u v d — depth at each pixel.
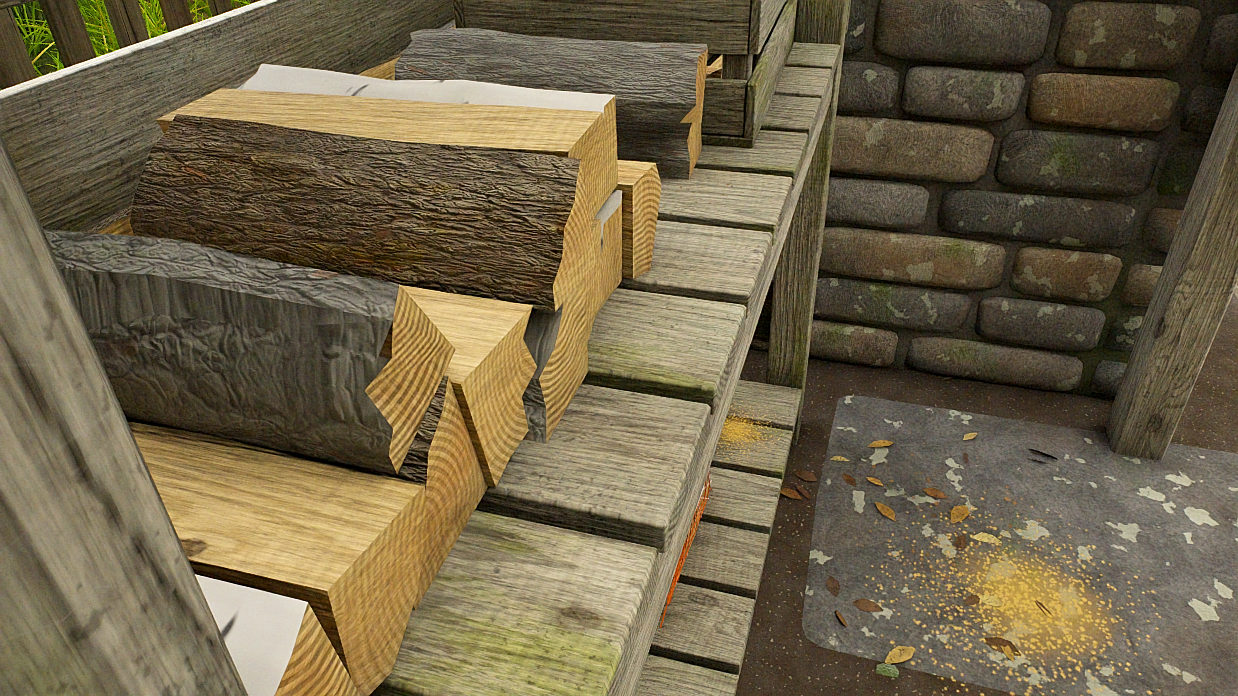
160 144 0.480
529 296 0.421
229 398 0.335
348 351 0.312
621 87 0.663
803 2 1.060
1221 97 1.215
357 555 0.295
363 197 0.440
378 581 0.309
